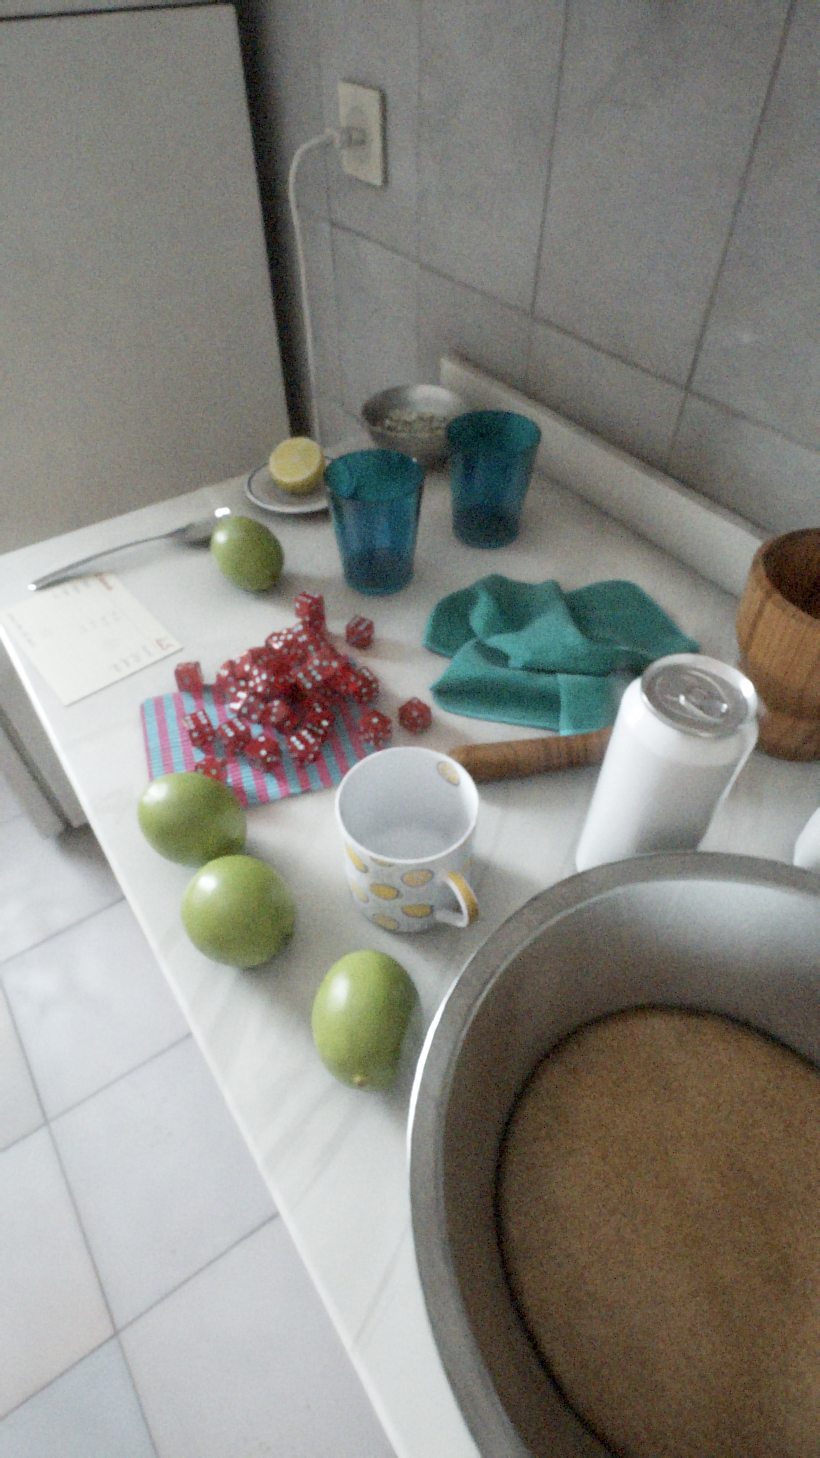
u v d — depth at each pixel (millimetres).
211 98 899
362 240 935
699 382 629
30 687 604
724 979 394
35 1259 1077
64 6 779
